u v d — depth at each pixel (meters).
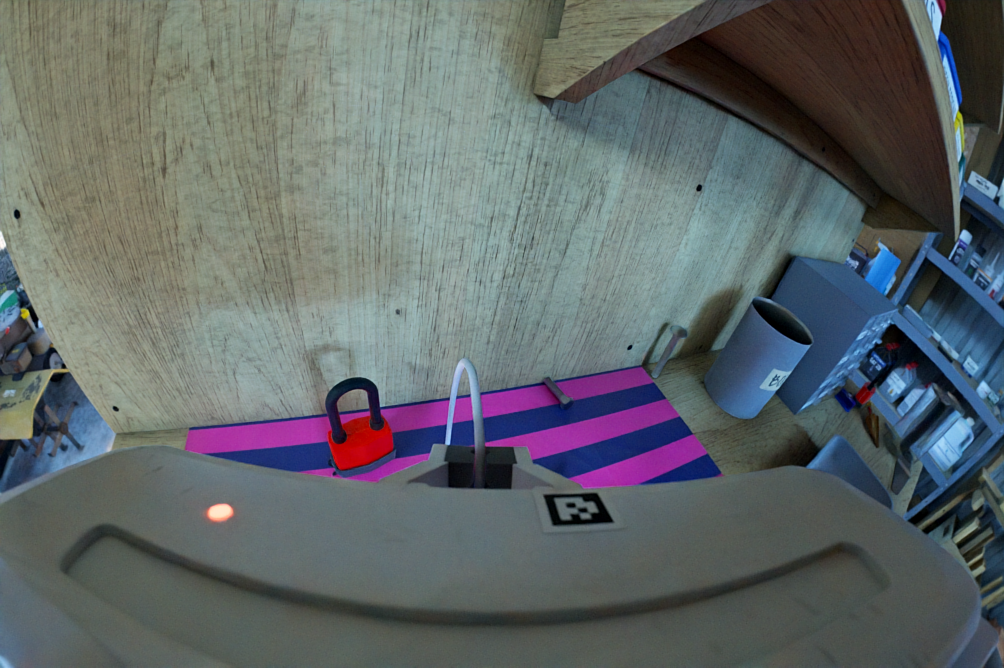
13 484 0.581
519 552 0.054
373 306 0.284
